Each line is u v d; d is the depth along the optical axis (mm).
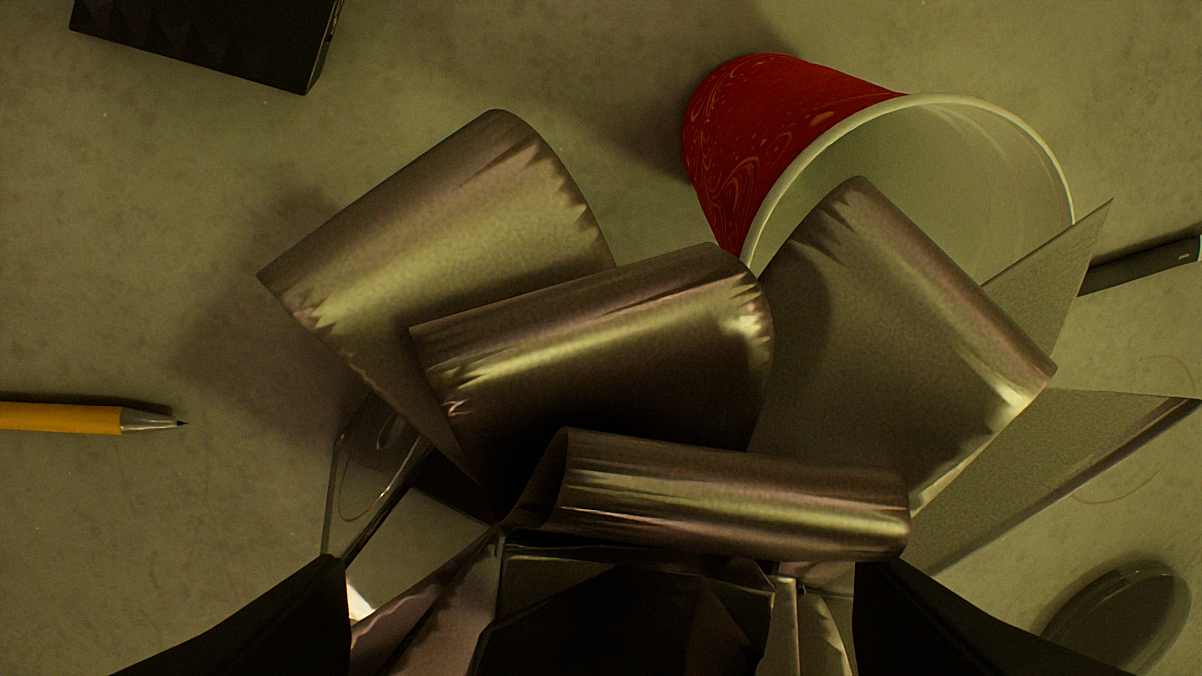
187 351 286
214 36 222
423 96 263
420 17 252
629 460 82
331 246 94
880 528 81
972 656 77
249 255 275
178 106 251
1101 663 71
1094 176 309
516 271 100
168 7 216
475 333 87
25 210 255
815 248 104
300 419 304
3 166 247
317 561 107
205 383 292
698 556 99
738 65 258
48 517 305
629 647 97
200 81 249
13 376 279
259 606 92
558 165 100
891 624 96
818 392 107
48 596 322
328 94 258
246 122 257
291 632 91
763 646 102
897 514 81
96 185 256
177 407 294
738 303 92
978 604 403
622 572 105
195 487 309
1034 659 74
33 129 244
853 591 120
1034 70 287
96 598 325
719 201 220
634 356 90
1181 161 313
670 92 274
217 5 219
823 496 82
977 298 99
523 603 106
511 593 106
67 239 262
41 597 321
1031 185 193
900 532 81
